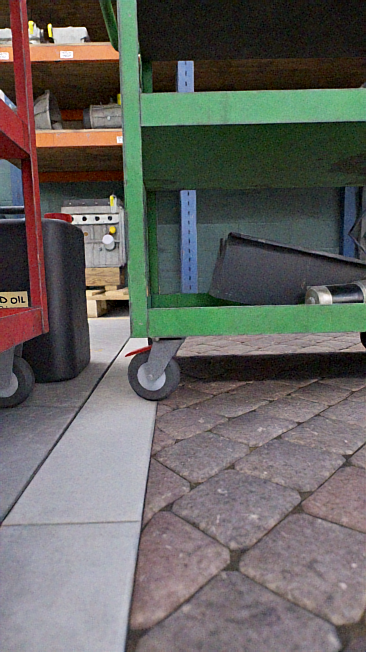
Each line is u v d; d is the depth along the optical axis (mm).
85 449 545
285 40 986
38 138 2099
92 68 2271
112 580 310
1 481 465
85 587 303
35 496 431
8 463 509
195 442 559
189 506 406
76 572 319
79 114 2821
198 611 280
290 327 670
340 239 2974
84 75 2348
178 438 582
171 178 972
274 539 353
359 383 830
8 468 496
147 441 566
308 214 2982
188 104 621
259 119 625
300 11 877
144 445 553
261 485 443
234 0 836
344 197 2886
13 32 700
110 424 634
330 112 625
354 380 852
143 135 667
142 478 464
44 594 298
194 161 829
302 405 702
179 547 346
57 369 882
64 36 2092
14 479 469
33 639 261
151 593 297
